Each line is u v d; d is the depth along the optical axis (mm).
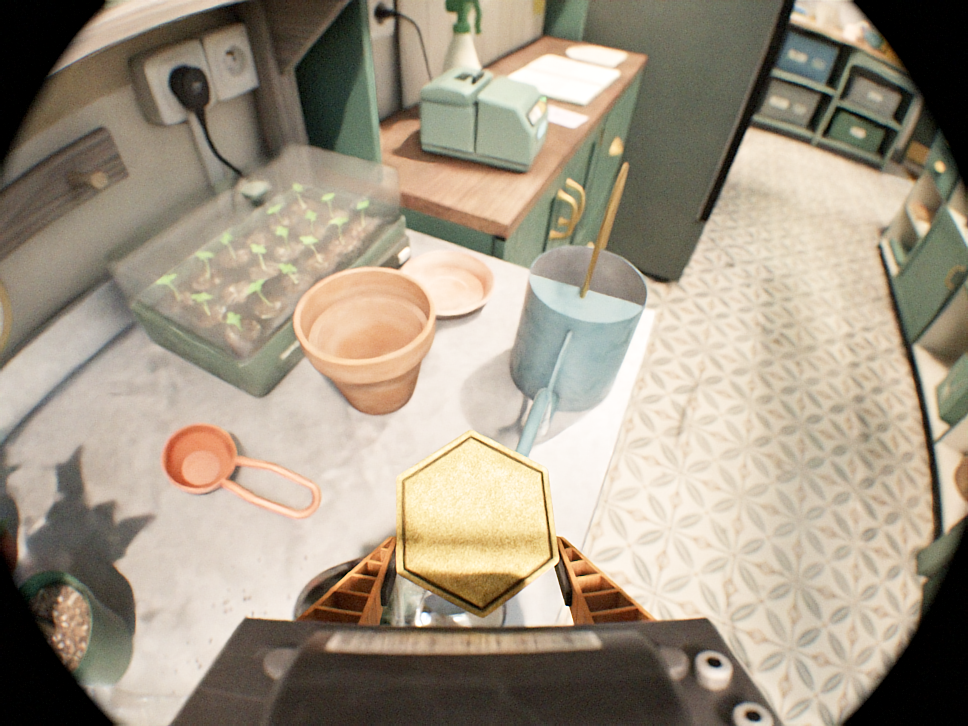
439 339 550
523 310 447
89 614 270
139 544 368
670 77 1435
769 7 1160
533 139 711
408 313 464
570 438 467
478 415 480
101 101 428
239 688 66
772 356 1751
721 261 2160
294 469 429
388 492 419
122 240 520
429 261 626
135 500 395
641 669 50
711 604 1135
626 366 536
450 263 633
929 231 1769
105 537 369
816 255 2268
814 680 994
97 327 497
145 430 445
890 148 3030
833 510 1317
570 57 1278
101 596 335
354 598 125
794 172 2960
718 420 1534
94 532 370
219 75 515
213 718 59
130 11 252
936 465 1398
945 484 1264
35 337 430
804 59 2986
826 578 1176
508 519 143
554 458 451
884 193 2926
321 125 677
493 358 534
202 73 471
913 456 1454
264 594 353
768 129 3413
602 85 1082
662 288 1993
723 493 1352
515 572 138
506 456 154
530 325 434
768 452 1455
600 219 1724
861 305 2013
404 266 601
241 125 619
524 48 1317
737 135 1465
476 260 621
